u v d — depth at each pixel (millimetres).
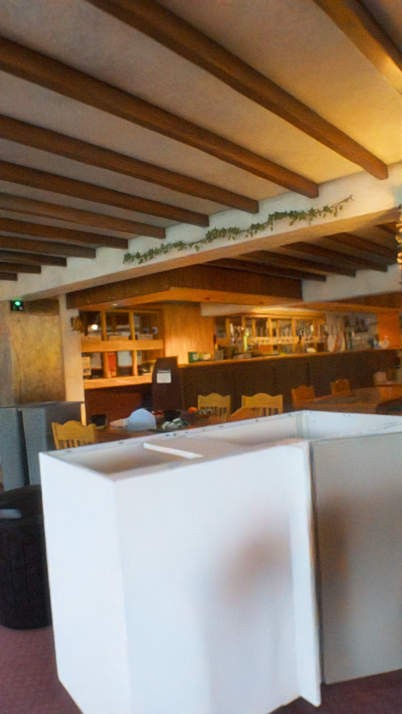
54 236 3709
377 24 1560
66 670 1638
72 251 4354
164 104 2034
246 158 2536
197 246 3728
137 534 1257
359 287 6842
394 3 1481
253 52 1707
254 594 1467
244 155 2524
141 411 3197
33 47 1588
